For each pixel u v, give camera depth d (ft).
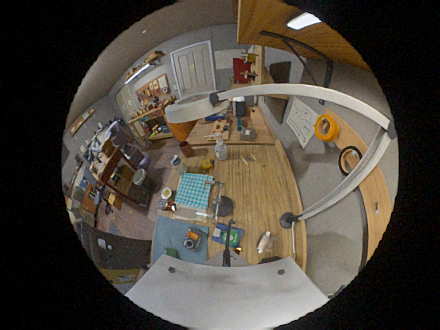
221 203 0.994
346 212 0.272
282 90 0.235
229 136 2.017
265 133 2.039
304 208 0.851
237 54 3.329
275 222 0.947
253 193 1.219
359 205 0.168
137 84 3.705
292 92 0.217
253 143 1.871
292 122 1.135
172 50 2.494
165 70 3.668
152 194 3.888
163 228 0.907
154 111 4.628
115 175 3.501
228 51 3.168
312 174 0.791
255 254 0.730
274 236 0.838
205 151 1.772
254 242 0.827
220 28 1.636
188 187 1.303
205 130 2.249
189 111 0.462
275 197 1.151
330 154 0.529
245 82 1.849
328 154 0.555
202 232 0.921
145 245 1.605
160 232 0.863
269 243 0.730
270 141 1.857
